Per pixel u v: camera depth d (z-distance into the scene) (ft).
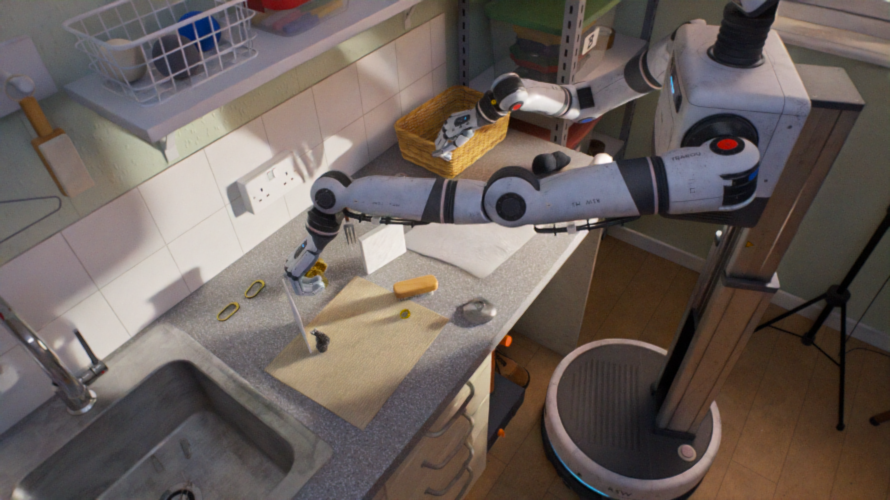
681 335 5.128
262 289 4.108
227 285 4.146
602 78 4.466
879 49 5.383
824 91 3.047
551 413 5.634
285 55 3.011
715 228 7.564
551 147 5.299
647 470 5.177
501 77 3.973
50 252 3.136
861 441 6.175
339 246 4.411
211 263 4.143
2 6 2.519
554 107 4.368
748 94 2.837
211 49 3.100
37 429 3.325
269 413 3.369
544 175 4.990
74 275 3.308
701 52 3.171
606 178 2.837
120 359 3.682
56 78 2.828
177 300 4.020
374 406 3.377
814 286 7.169
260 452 3.782
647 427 5.486
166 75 2.758
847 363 6.912
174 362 3.677
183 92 2.742
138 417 3.631
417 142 4.908
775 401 6.575
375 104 4.944
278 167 4.165
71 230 3.187
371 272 4.188
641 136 7.437
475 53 5.971
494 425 6.143
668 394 5.100
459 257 4.269
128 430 3.601
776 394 6.641
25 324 2.470
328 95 4.434
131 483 3.652
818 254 6.891
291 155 4.227
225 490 3.606
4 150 2.763
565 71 4.991
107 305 3.570
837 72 3.199
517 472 6.073
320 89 4.338
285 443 3.302
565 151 5.246
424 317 3.857
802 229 6.833
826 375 6.801
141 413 3.639
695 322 4.631
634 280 8.025
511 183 2.900
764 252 3.761
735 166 2.650
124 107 2.667
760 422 6.391
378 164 5.184
